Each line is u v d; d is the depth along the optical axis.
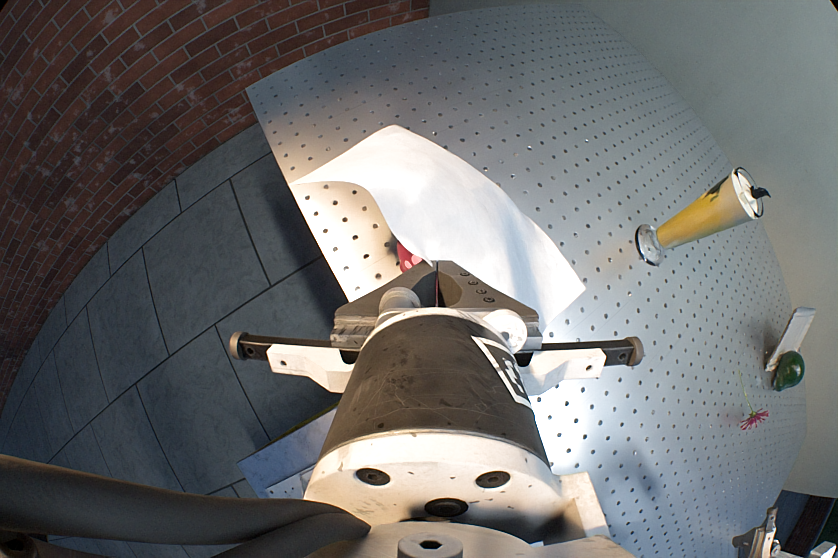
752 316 0.325
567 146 0.359
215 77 0.883
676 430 0.284
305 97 0.359
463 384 0.059
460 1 0.925
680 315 0.317
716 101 0.395
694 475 0.268
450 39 0.400
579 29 0.441
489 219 0.231
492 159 0.346
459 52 0.391
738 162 0.425
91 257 1.067
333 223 0.321
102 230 1.022
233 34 0.758
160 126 0.883
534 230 0.319
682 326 0.314
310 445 0.555
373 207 0.326
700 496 0.259
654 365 0.302
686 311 0.319
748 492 0.251
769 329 0.322
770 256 0.357
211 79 0.878
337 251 0.314
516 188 0.339
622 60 0.428
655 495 0.264
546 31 0.426
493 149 0.350
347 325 0.119
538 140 0.357
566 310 0.311
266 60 0.970
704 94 0.416
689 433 0.283
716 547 0.227
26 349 0.861
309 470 0.534
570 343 0.112
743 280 0.337
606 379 0.297
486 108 0.365
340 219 0.322
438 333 0.078
